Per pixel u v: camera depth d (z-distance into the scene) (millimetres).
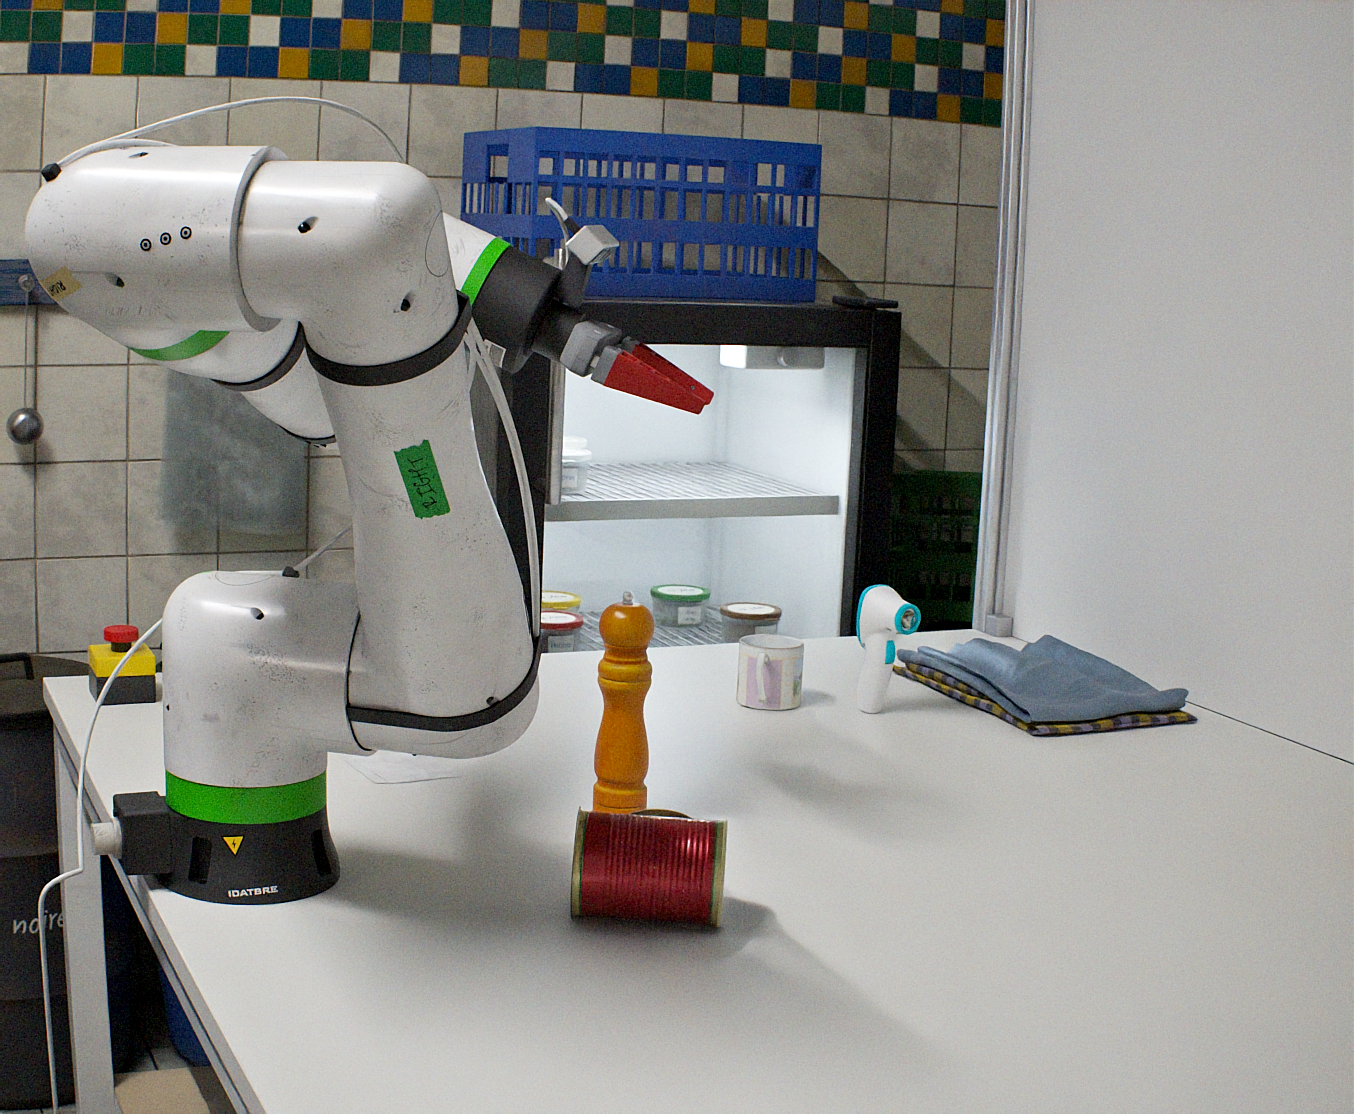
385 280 1210
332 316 1230
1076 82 2488
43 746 2598
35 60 2781
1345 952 1489
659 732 2112
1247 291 2205
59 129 2817
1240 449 2232
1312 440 2115
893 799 1896
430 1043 1281
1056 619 2589
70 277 1235
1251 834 1805
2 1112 2649
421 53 3034
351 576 3141
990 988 1416
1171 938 1524
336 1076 1218
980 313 3542
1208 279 2270
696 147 2818
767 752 2049
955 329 3525
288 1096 1183
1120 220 2422
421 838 1715
